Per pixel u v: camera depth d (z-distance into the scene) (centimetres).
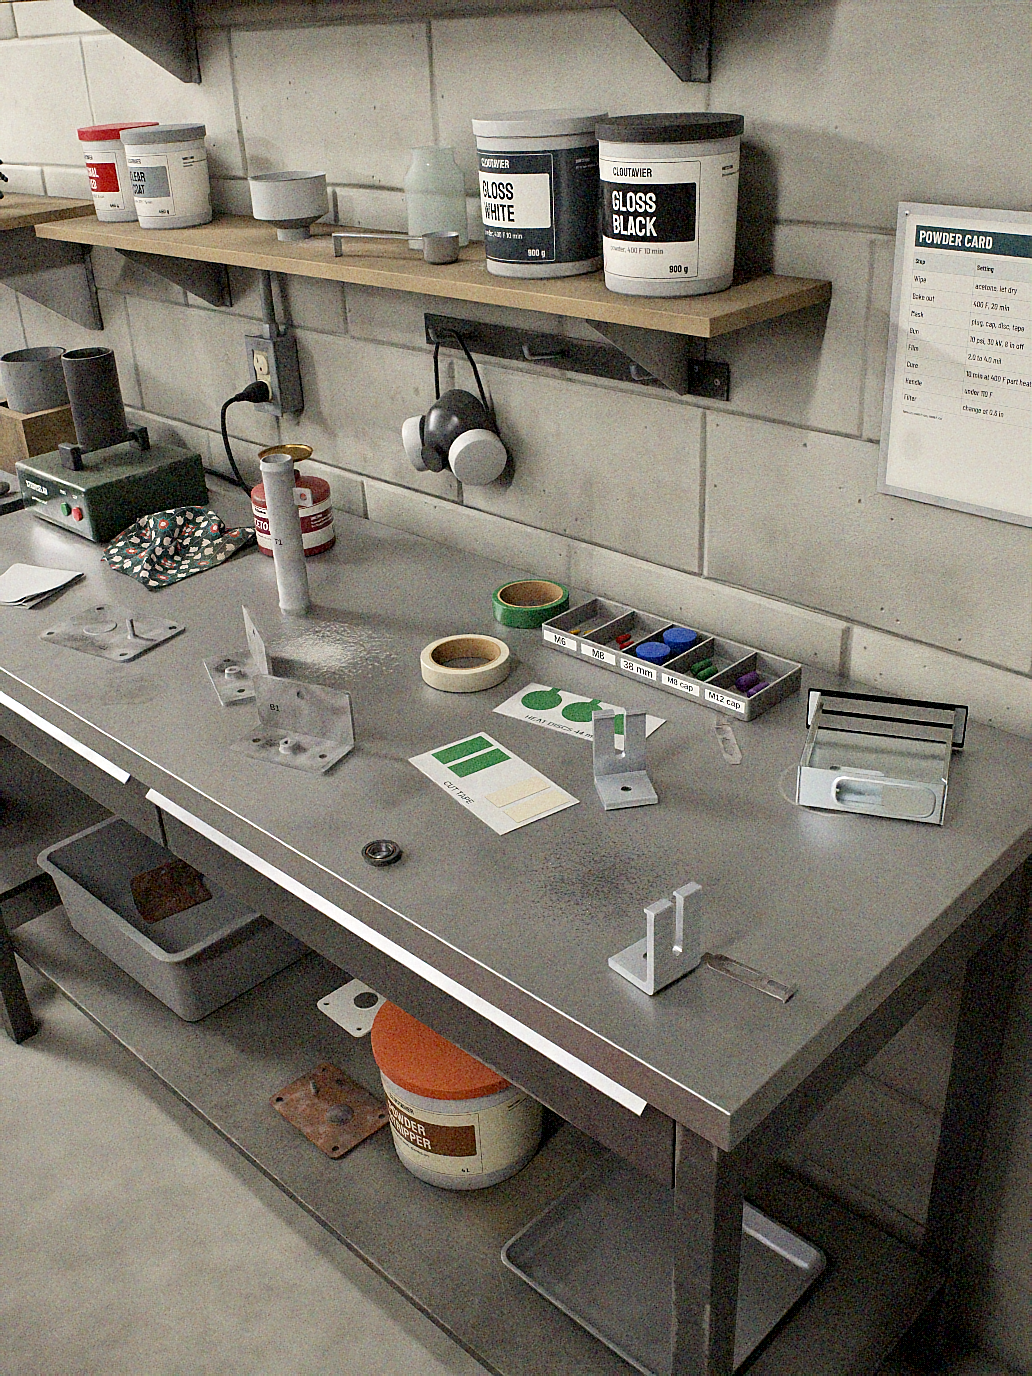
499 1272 159.5
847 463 134.0
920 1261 157.6
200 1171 201.2
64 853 220.7
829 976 100.7
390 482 189.5
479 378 163.9
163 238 173.3
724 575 151.1
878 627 138.8
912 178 118.0
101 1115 212.5
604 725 123.3
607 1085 99.9
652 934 96.7
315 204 162.5
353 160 169.0
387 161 164.7
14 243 216.0
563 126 126.8
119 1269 185.6
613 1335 150.9
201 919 224.7
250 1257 186.7
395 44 156.2
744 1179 101.6
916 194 118.3
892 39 114.4
